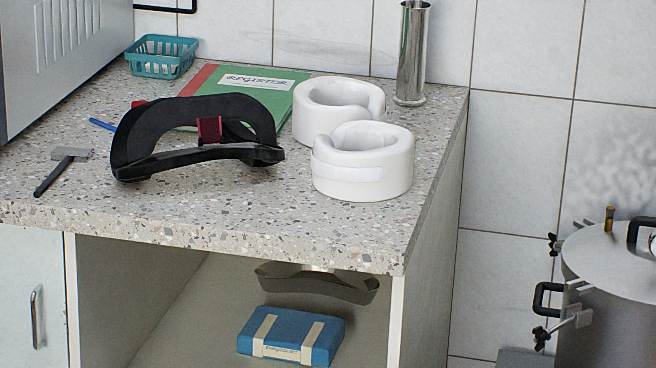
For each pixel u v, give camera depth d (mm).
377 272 1869
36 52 2189
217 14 2592
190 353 2347
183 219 1923
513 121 2532
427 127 2320
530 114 2519
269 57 2602
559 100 2496
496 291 2680
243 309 2506
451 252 2576
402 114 2377
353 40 2549
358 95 2289
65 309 2040
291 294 2569
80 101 2377
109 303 2170
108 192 2004
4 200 1964
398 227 1925
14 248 2017
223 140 1987
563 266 2228
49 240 1997
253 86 2424
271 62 2605
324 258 1879
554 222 2594
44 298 2040
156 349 2356
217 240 1908
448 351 2759
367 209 1981
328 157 1990
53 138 2203
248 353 2342
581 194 2558
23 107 2167
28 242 2007
